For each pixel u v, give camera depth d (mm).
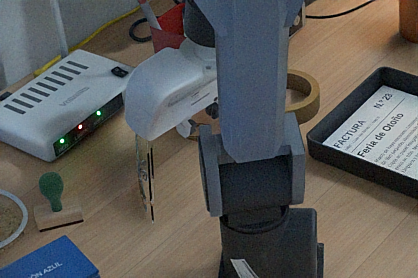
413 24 1136
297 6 573
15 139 1025
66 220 922
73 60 1133
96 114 1045
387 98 1048
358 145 981
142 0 1034
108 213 939
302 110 1024
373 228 883
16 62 1178
